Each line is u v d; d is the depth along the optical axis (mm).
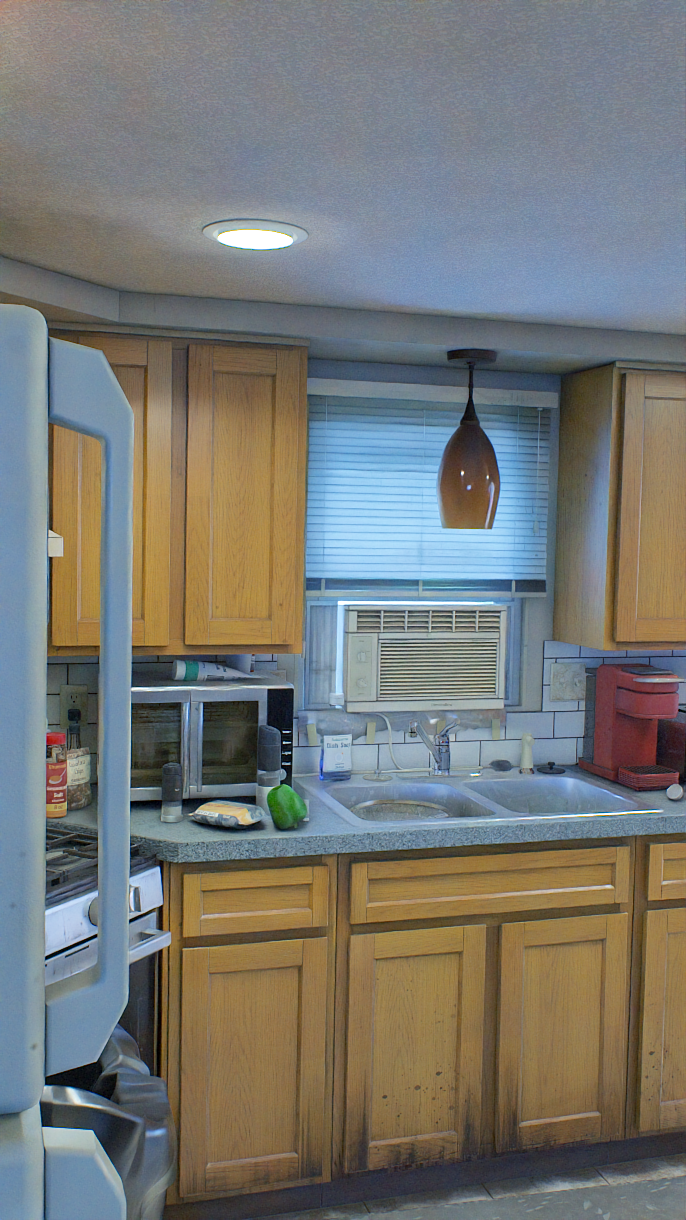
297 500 2928
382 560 3287
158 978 2784
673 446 3206
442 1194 2895
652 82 1404
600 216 1994
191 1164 2626
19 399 645
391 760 3367
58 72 1411
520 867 2812
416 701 3311
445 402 3315
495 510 3054
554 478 3462
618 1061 2926
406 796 3201
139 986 2533
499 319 2966
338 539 3251
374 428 3254
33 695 659
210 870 2611
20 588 652
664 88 1421
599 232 2099
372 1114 2752
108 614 682
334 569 3249
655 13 1219
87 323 2739
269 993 2659
